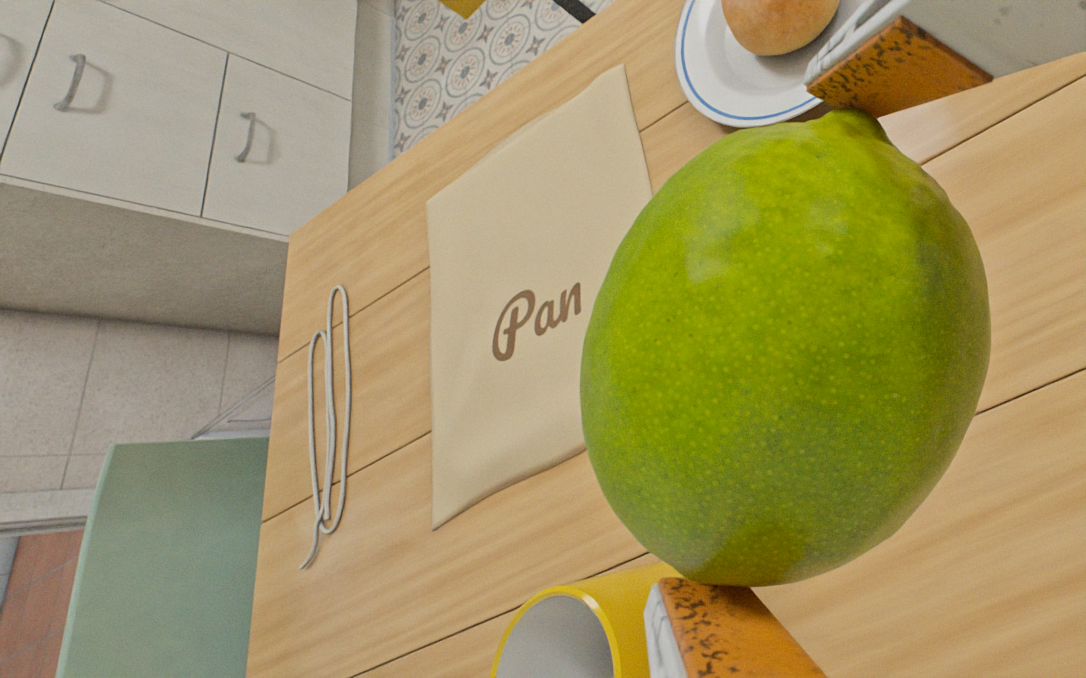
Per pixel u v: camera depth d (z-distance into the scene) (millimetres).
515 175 518
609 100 489
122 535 507
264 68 1768
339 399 529
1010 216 336
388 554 453
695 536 63
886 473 66
